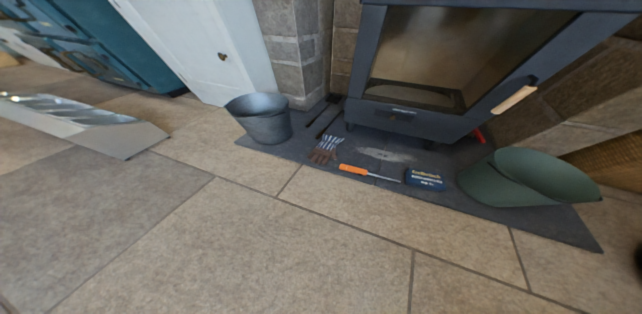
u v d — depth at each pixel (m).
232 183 0.620
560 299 0.394
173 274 0.414
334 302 0.382
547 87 0.660
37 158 0.692
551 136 0.599
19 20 0.738
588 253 0.468
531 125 0.651
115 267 0.422
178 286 0.397
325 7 0.689
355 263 0.439
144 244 0.462
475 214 0.531
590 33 0.288
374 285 0.406
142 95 1.147
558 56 0.326
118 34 0.792
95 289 0.390
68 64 1.055
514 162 0.564
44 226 0.492
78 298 0.378
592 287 0.412
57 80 1.312
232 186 0.610
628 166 0.547
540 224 0.510
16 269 0.415
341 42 0.862
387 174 0.645
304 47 0.681
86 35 0.739
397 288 0.403
